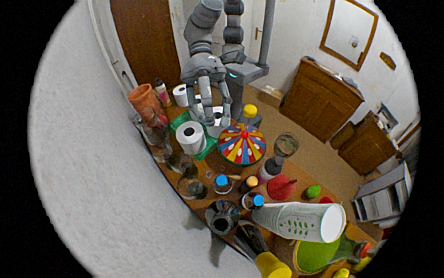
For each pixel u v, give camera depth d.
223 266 0.132
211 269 0.104
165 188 0.344
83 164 0.068
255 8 0.989
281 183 0.351
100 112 0.189
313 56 0.991
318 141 1.319
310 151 1.234
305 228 0.088
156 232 0.114
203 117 0.289
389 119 0.403
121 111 0.426
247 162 0.348
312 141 1.324
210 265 0.116
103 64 0.374
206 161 0.468
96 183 0.076
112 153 0.165
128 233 0.067
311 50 0.958
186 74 0.229
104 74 0.346
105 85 0.314
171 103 0.685
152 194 0.220
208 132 0.533
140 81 1.494
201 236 0.226
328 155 1.172
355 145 0.848
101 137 0.149
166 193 0.313
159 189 0.287
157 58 1.484
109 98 0.314
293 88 1.232
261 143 0.379
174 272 0.057
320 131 1.244
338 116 0.922
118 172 0.148
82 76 0.121
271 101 1.671
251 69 0.593
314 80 0.960
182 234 0.170
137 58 1.221
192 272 0.074
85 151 0.083
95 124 0.143
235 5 0.366
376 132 0.528
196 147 0.443
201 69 0.213
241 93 0.892
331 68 0.895
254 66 0.625
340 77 0.788
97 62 0.266
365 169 0.757
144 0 0.637
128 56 1.087
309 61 0.910
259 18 1.085
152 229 0.113
